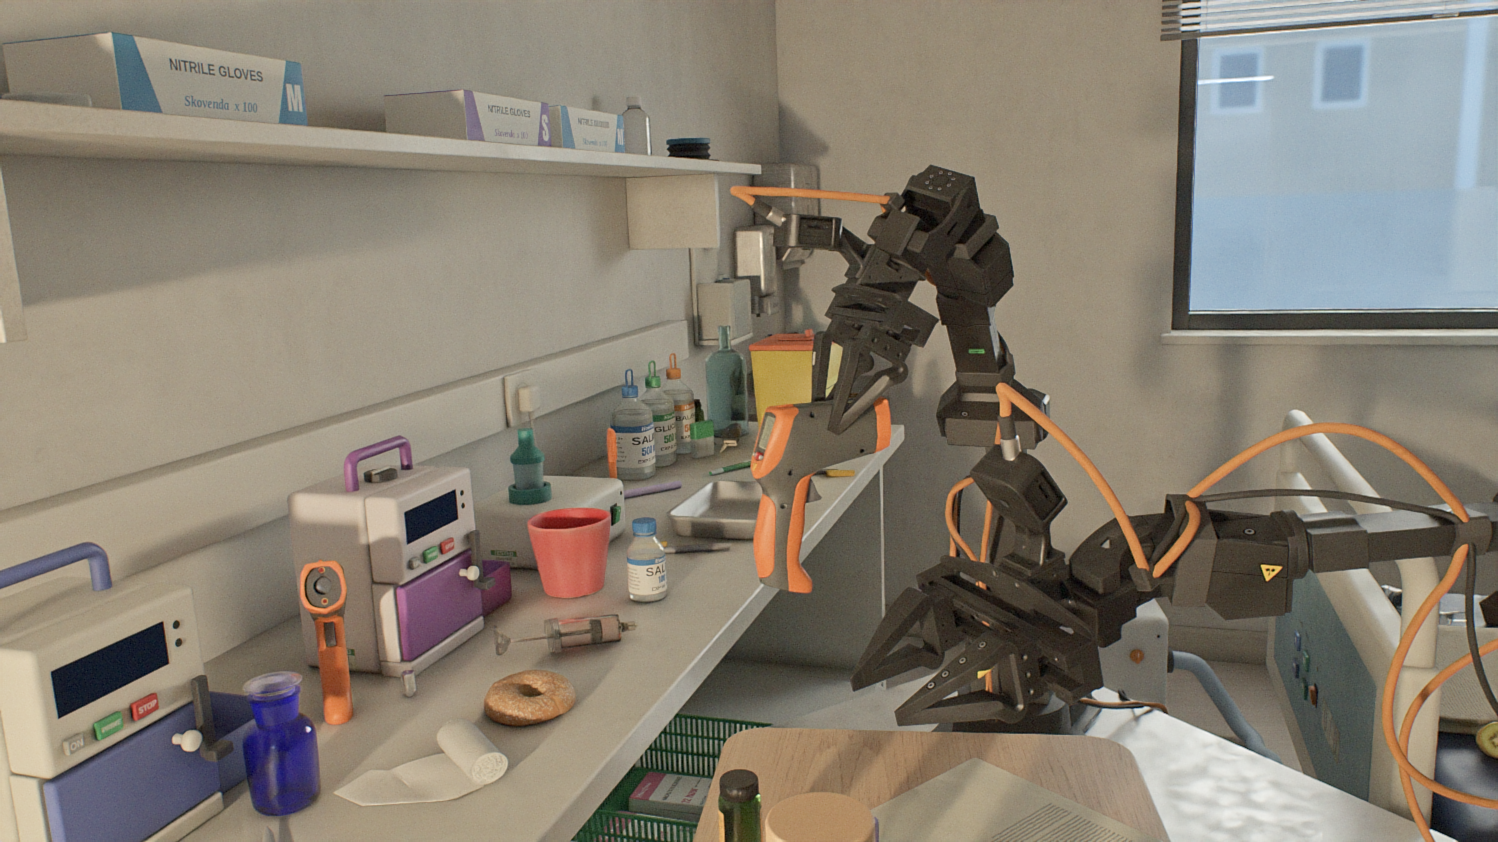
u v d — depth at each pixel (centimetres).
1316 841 111.5
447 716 110.5
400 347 161.3
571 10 210.0
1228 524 75.3
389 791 96.2
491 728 107.6
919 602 72.4
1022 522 70.5
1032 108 320.7
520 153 145.1
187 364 123.9
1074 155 319.7
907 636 361.1
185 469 117.7
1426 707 116.3
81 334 110.9
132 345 116.8
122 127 86.5
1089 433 333.1
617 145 188.0
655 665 121.0
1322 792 120.5
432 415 160.6
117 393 115.2
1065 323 329.2
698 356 279.8
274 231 136.4
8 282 82.1
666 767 214.8
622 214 234.1
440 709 112.2
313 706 114.0
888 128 333.9
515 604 141.8
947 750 109.2
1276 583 73.6
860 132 336.6
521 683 112.3
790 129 342.8
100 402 113.2
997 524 122.0
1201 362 319.9
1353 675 137.6
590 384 209.8
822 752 109.7
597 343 217.5
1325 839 111.8
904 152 333.8
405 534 117.8
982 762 106.5
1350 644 139.7
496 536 154.9
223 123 96.4
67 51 94.0
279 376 137.7
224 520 122.9
